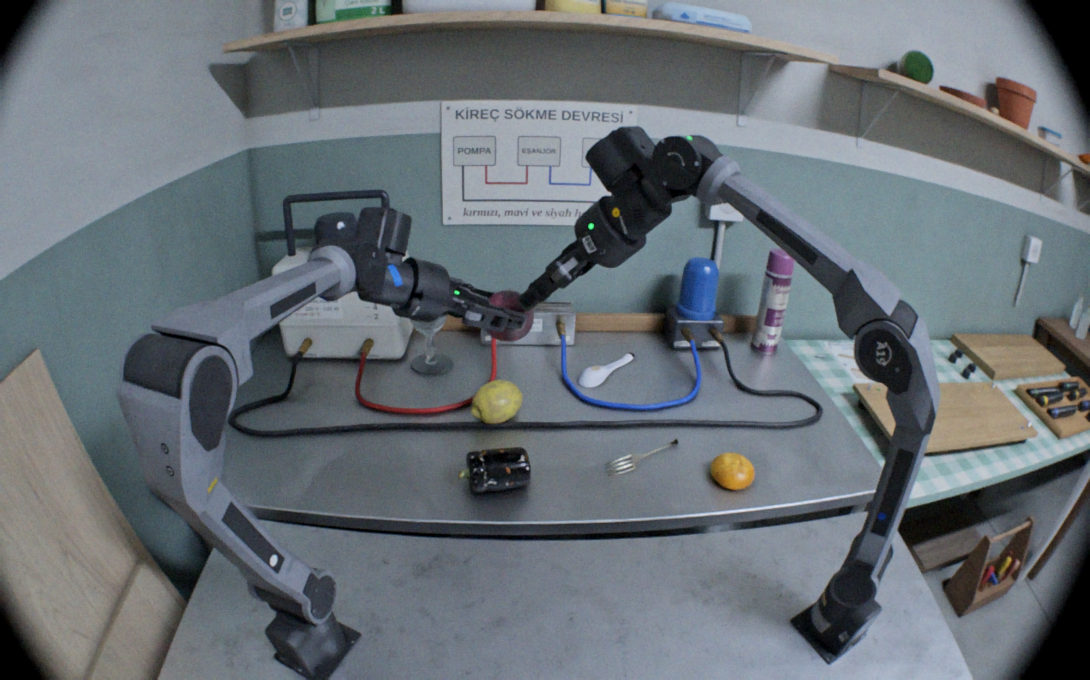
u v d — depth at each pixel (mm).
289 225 1069
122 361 313
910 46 1003
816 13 991
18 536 367
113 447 645
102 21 493
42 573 390
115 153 621
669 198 553
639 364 1167
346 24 819
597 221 603
